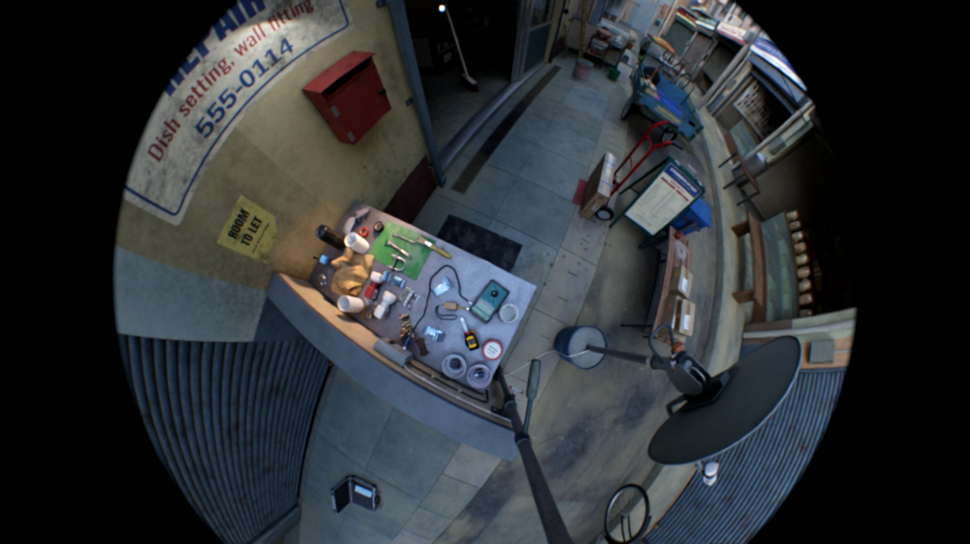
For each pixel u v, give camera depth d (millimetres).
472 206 1860
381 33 460
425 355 864
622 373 1576
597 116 2214
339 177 849
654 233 1581
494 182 1917
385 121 902
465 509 1281
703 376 419
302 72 336
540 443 1455
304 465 1265
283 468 936
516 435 451
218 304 408
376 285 884
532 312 1682
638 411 1493
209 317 363
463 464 1407
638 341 1633
